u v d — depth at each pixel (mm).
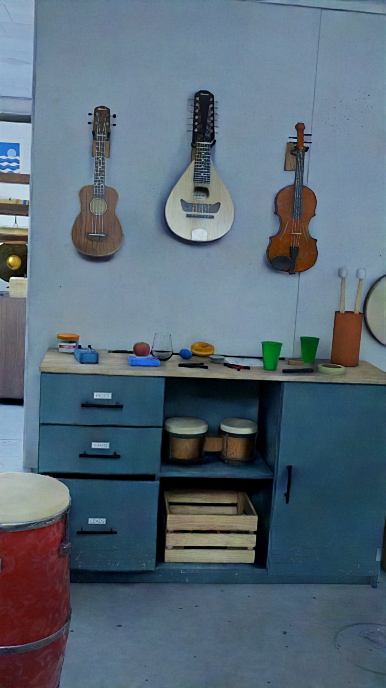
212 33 3015
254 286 3199
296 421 2872
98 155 2929
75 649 2486
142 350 2982
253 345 3240
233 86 3057
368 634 2691
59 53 2965
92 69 2988
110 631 2607
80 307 3134
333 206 3180
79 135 3023
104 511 2848
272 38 3043
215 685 2339
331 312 3254
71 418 2776
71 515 2836
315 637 2650
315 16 3047
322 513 2945
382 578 3134
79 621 2659
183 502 3306
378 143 3157
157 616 2724
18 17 4466
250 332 3229
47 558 1776
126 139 3045
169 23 2991
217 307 3196
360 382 2883
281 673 2424
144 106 3032
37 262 3086
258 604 2856
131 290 3146
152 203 3097
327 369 2932
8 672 1762
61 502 1799
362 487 2945
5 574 1729
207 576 2989
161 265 3142
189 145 3076
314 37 3060
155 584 2962
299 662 2491
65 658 2433
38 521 1736
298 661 2496
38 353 3147
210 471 2933
